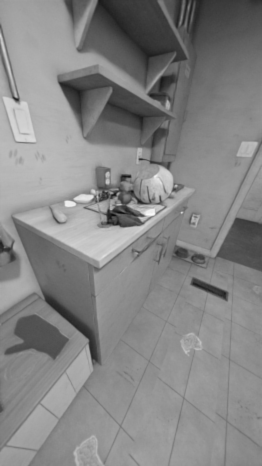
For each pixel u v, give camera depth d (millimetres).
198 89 1285
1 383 472
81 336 601
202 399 781
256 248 2110
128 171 1091
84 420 699
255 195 2768
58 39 495
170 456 629
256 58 1057
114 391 788
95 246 408
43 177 609
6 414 419
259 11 972
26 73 459
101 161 839
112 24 625
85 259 390
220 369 894
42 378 487
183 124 1447
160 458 624
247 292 1415
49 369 508
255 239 2340
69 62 544
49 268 575
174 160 1509
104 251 391
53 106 550
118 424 695
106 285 495
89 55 592
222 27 1079
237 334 1076
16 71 440
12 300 684
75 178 737
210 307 1254
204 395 794
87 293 478
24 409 428
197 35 1159
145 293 1077
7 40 406
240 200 1450
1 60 409
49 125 561
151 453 633
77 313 627
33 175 575
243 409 758
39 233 481
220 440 672
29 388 466
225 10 1041
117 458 618
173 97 1050
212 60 1172
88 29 558
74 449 631
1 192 511
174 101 1062
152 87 921
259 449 657
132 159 1080
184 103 1213
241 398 792
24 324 620
